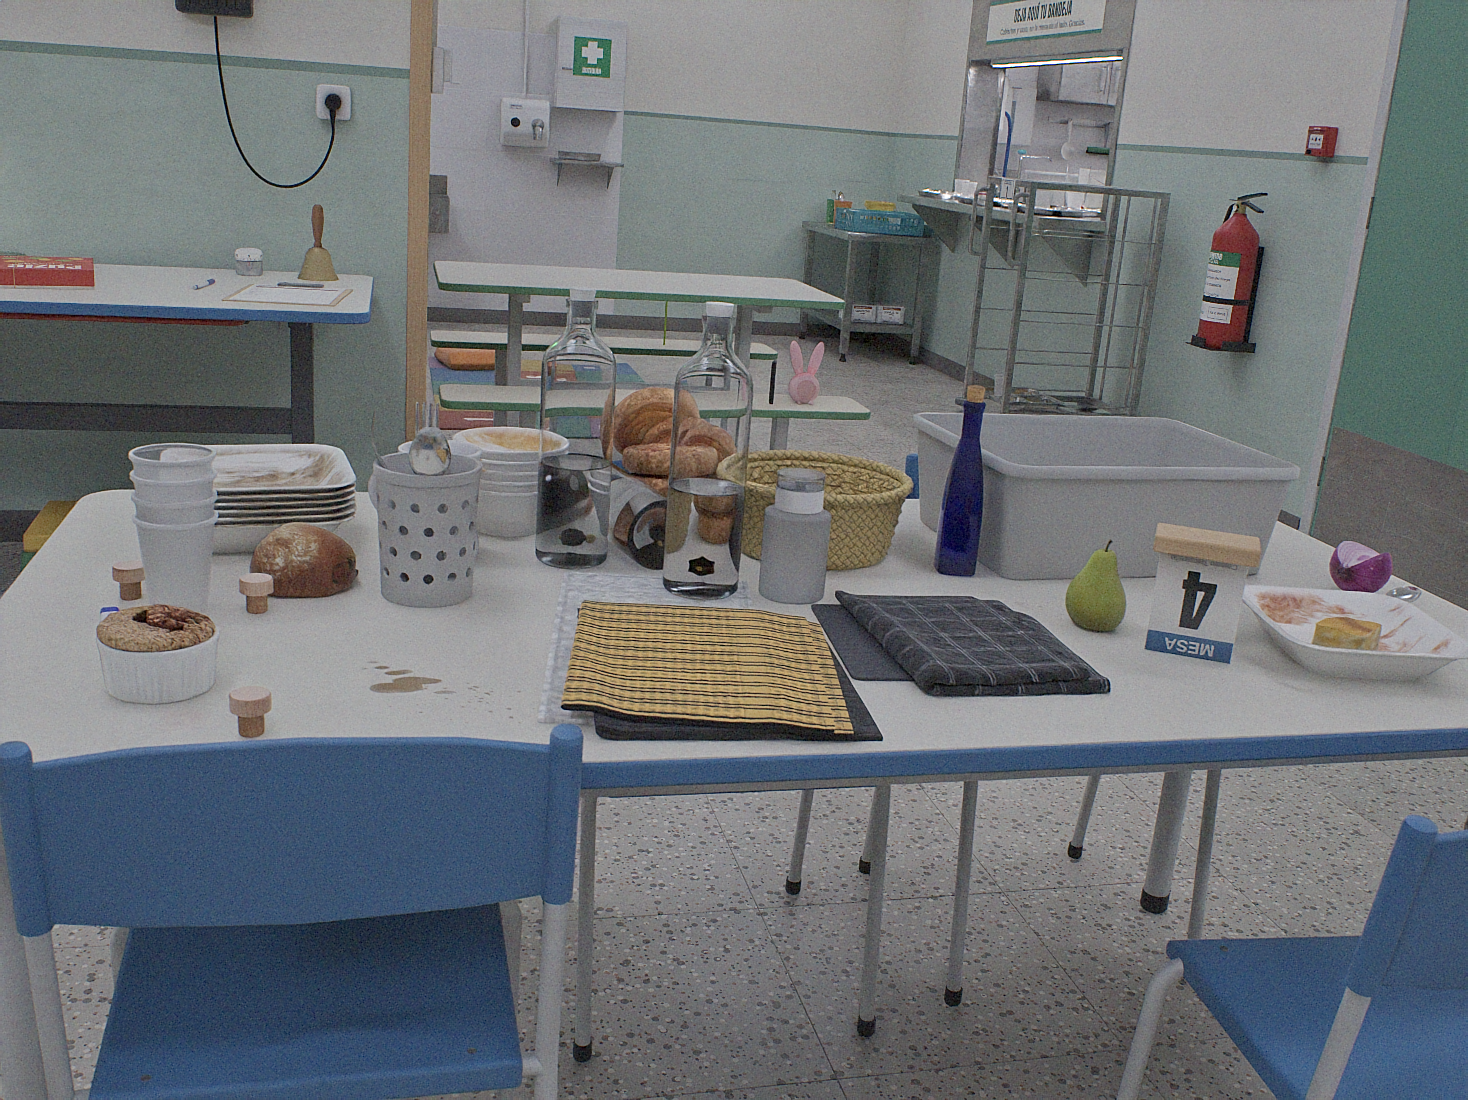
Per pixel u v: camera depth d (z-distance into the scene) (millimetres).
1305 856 2358
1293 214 4452
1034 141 8226
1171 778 2080
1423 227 3877
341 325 3498
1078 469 1545
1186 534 1347
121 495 1645
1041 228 5674
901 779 1199
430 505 1317
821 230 7615
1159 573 1371
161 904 975
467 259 7644
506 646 1269
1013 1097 1691
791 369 7015
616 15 7450
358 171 3398
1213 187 4894
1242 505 1639
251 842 971
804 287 4447
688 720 1104
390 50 3334
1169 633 1383
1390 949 991
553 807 1016
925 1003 1869
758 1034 1776
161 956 1202
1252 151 4665
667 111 7666
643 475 1686
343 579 1364
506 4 7299
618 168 7695
